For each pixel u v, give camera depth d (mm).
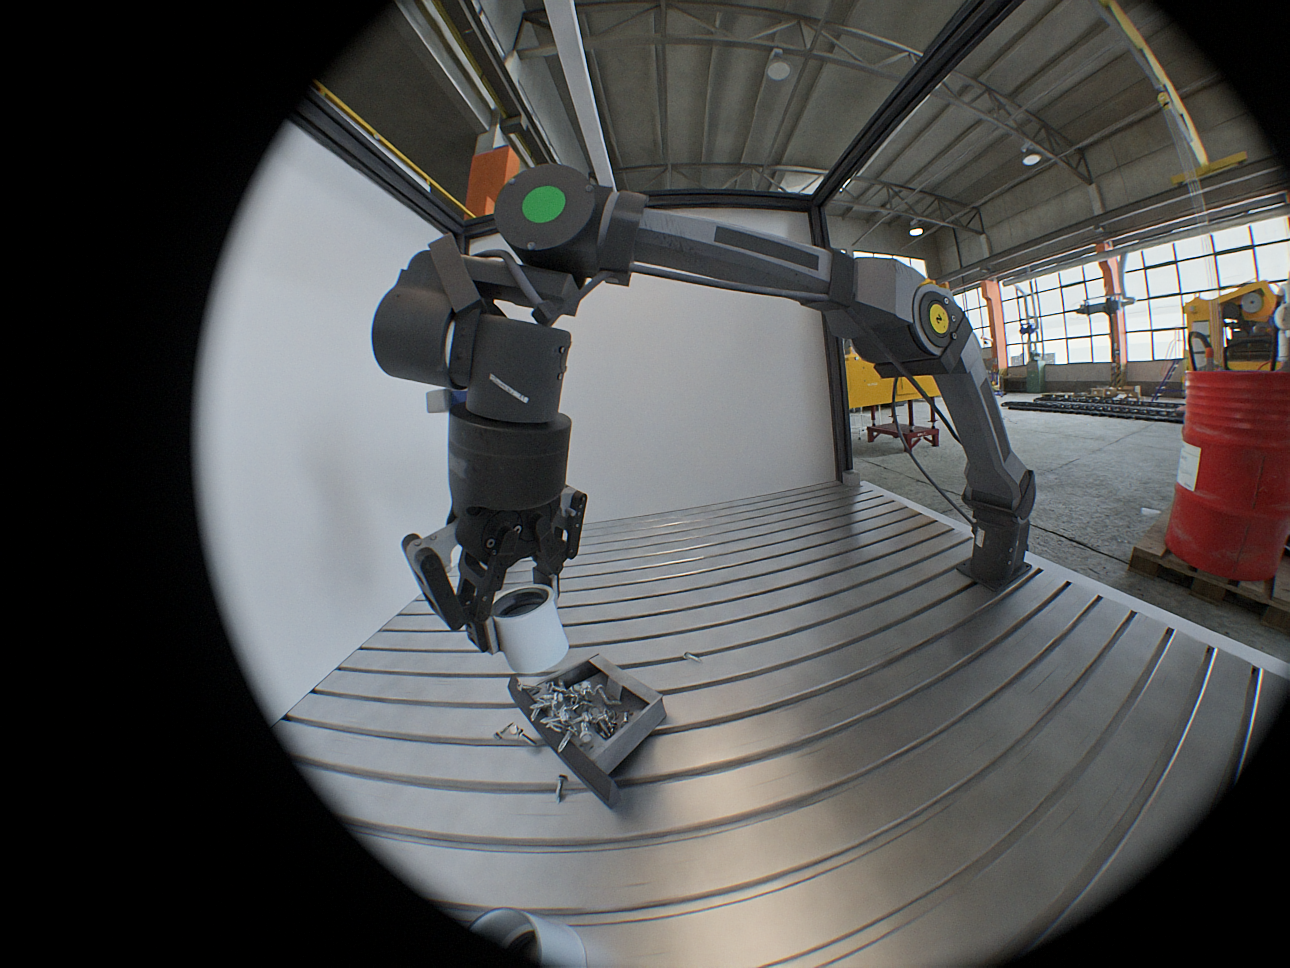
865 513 665
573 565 523
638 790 149
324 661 147
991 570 352
